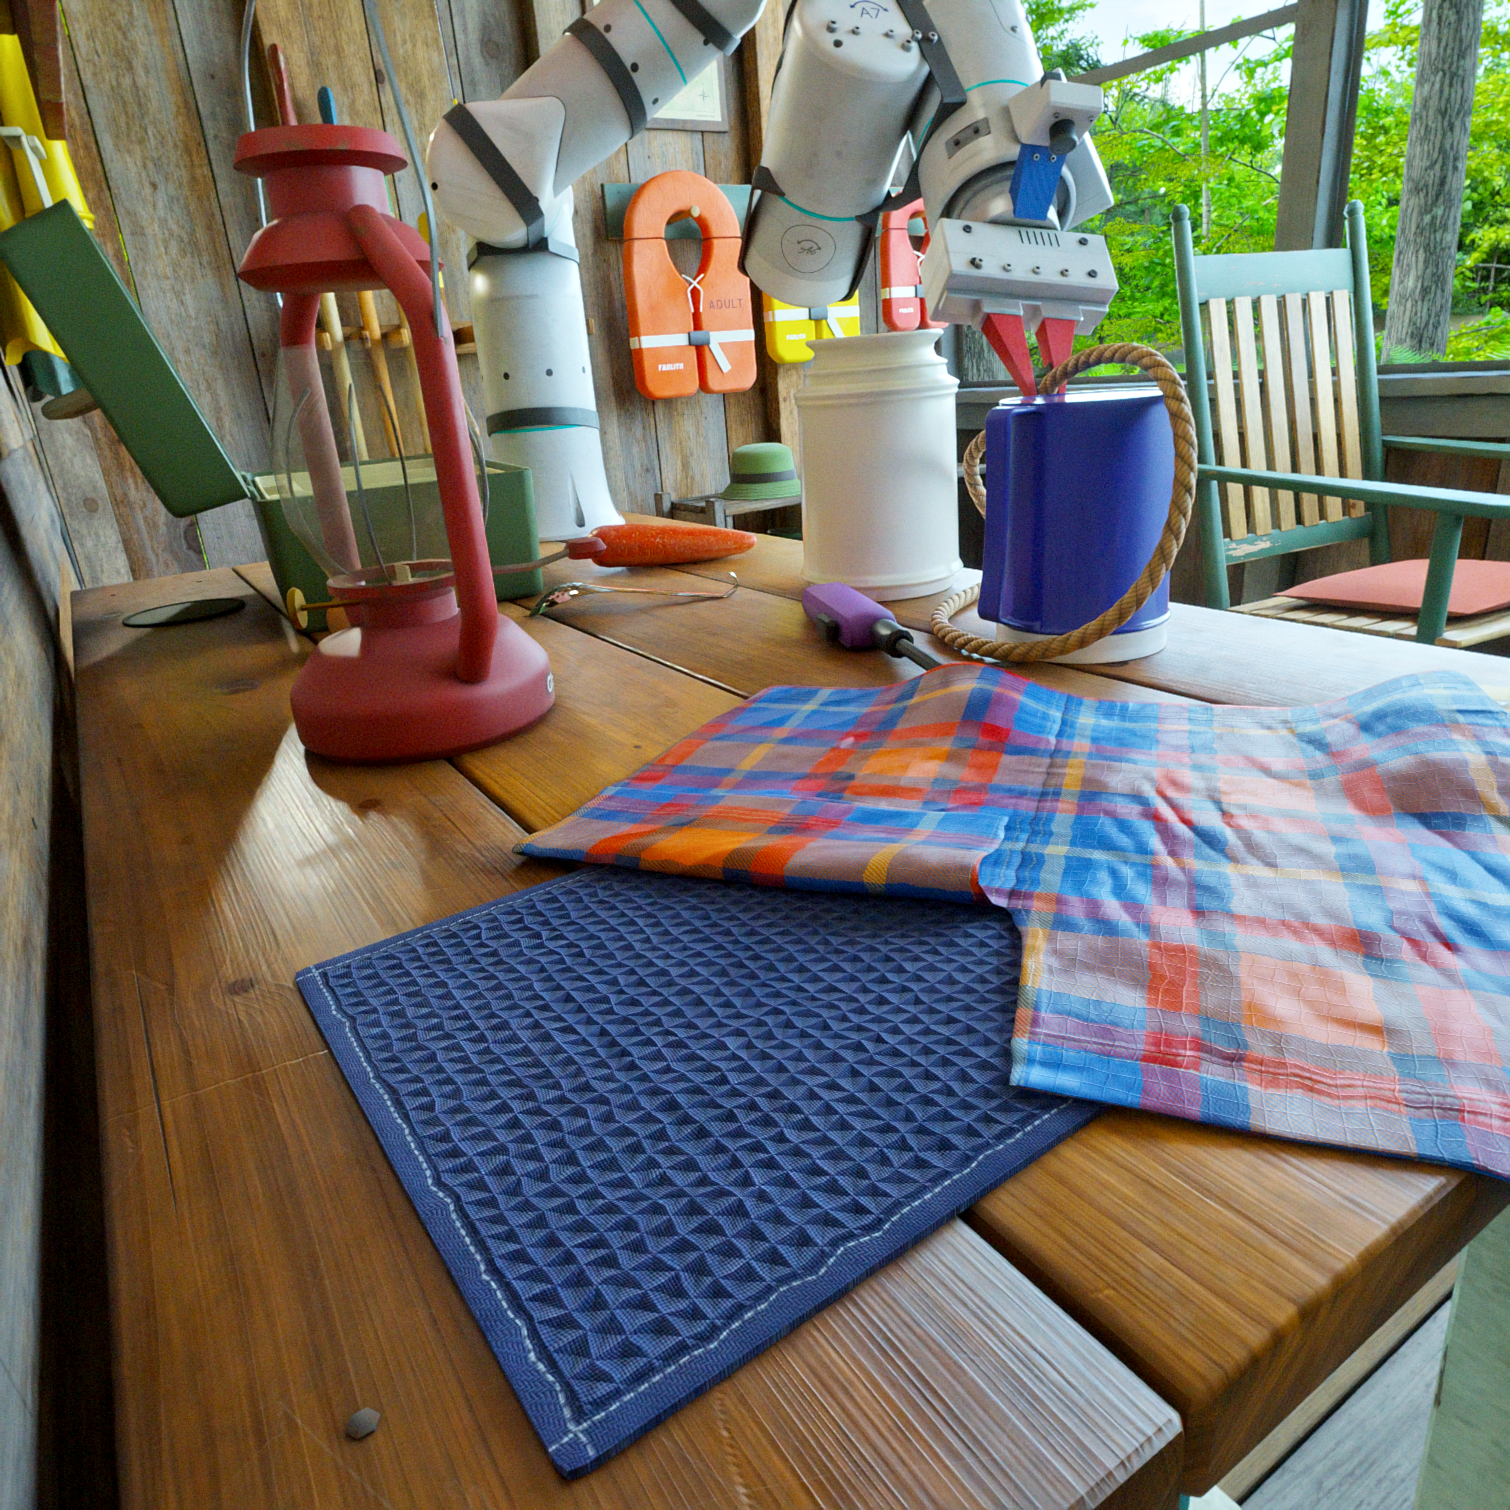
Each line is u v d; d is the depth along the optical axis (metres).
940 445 0.735
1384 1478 0.862
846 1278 0.204
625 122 1.016
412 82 2.301
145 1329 0.208
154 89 2.062
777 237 0.805
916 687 0.531
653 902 0.353
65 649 1.109
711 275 2.604
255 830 0.446
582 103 0.988
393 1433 0.184
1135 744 0.455
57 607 1.082
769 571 0.903
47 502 1.764
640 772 0.470
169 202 2.122
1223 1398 0.180
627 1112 0.254
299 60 2.122
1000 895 0.335
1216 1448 0.182
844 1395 0.184
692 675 0.623
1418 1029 0.261
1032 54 0.716
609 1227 0.221
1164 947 0.298
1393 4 11.967
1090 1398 0.180
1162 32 9.880
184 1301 0.214
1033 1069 0.254
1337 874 0.330
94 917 0.381
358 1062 0.282
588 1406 0.183
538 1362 0.192
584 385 1.161
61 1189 0.313
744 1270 0.207
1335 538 2.087
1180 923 0.310
